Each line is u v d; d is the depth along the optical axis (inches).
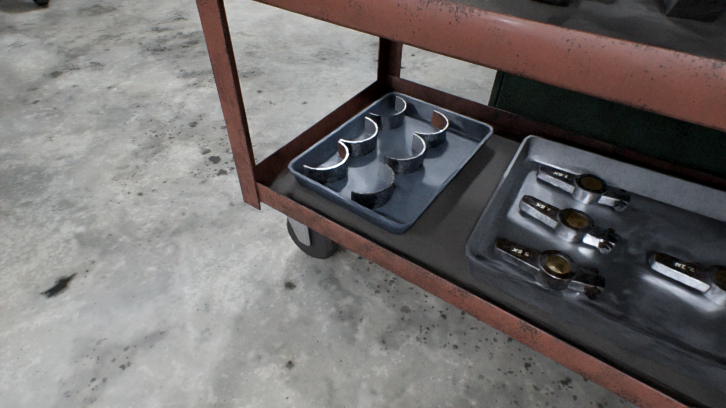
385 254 22.76
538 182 29.32
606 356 20.10
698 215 27.25
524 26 12.27
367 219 26.08
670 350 18.85
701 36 15.61
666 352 19.08
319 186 26.59
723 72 10.37
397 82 37.79
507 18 12.41
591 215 27.00
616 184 29.12
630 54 11.21
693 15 16.60
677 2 16.18
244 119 25.17
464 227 26.11
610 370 18.15
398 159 28.70
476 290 22.65
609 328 20.00
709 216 27.17
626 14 17.24
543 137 30.25
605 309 21.85
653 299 22.40
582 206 27.61
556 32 11.89
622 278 23.36
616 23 16.48
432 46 14.26
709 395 18.93
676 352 18.74
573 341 20.61
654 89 11.36
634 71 11.38
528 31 12.29
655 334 20.89
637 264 24.12
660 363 19.83
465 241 25.25
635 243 25.31
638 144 33.14
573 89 12.53
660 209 27.58
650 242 25.41
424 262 23.98
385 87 38.67
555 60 12.32
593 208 27.49
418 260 24.07
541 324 21.24
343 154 30.30
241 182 27.06
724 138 29.64
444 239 25.32
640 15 17.18
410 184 28.83
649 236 25.77
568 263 22.81
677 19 16.88
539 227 26.09
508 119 33.72
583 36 11.58
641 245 25.21
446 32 13.70
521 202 26.67
